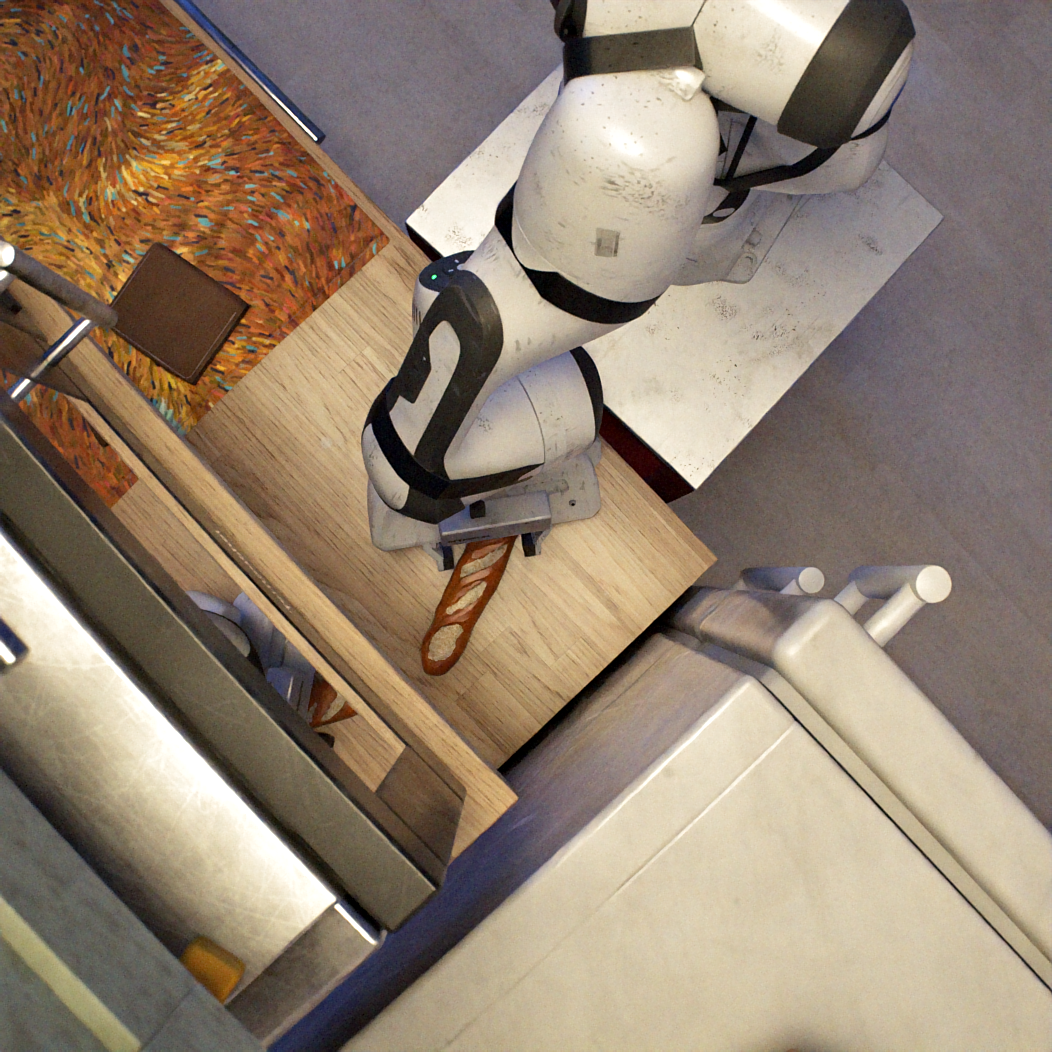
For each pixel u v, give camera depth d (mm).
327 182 1346
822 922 789
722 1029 787
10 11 1352
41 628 565
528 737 1330
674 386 1432
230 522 846
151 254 1325
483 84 2269
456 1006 788
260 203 1345
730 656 973
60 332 850
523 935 789
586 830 792
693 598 1330
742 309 1434
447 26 2273
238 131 1348
